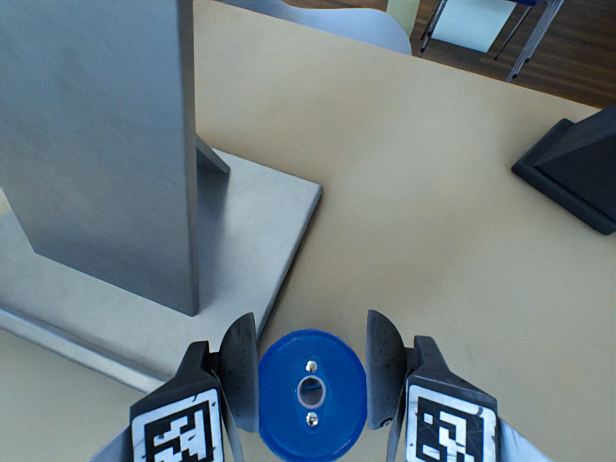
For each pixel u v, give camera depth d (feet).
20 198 0.400
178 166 0.289
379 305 0.510
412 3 5.244
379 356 0.271
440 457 0.201
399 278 0.539
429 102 0.816
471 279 0.551
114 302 0.447
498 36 6.175
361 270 0.541
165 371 0.407
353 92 0.810
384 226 0.594
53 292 0.447
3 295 0.439
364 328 0.488
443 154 0.715
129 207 0.345
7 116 0.318
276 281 0.486
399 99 0.812
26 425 0.387
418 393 0.217
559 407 0.452
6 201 0.551
